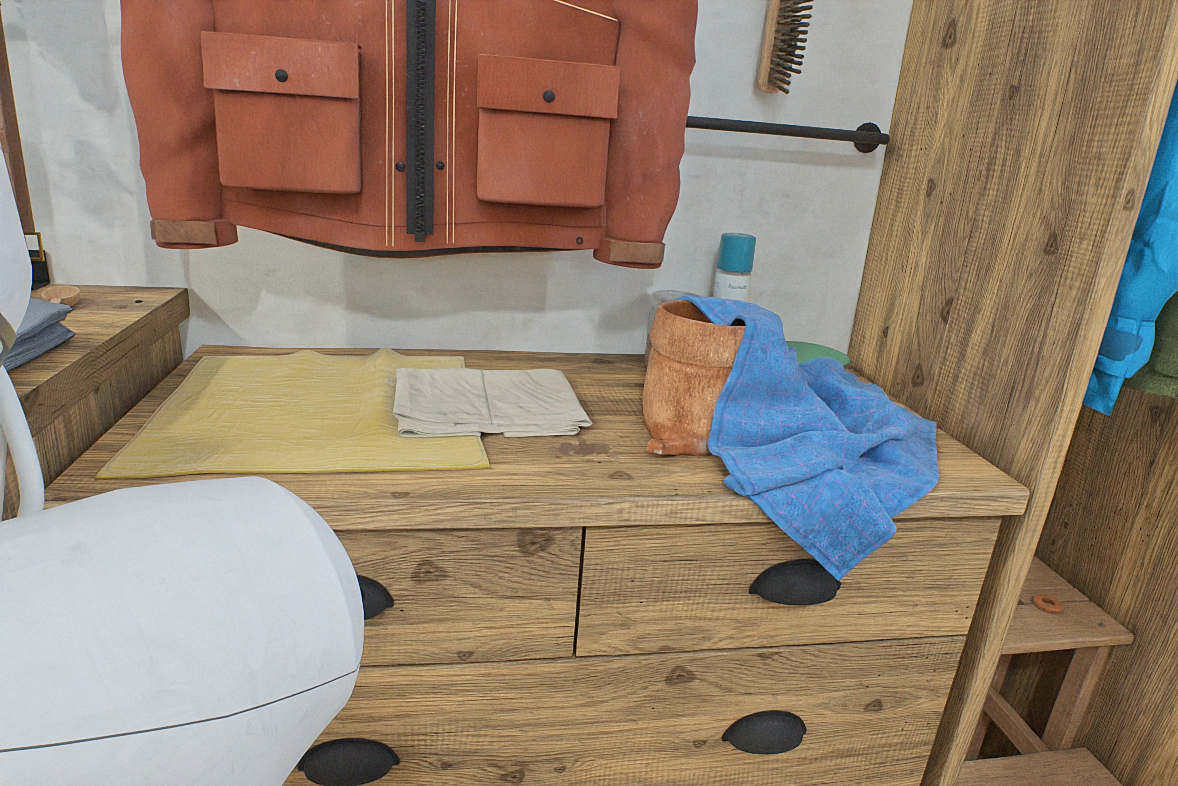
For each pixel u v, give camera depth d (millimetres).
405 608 723
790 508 728
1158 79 663
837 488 738
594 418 887
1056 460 796
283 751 234
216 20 771
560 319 1117
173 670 200
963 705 913
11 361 669
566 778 835
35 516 218
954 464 837
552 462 766
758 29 1019
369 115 810
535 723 799
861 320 1167
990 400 877
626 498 708
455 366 1018
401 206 844
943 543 806
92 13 884
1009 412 846
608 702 806
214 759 209
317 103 762
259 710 218
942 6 968
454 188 852
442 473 725
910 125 1040
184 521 225
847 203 1127
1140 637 1128
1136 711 1130
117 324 831
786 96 1057
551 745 814
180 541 218
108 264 986
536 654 767
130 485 655
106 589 199
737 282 1052
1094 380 800
